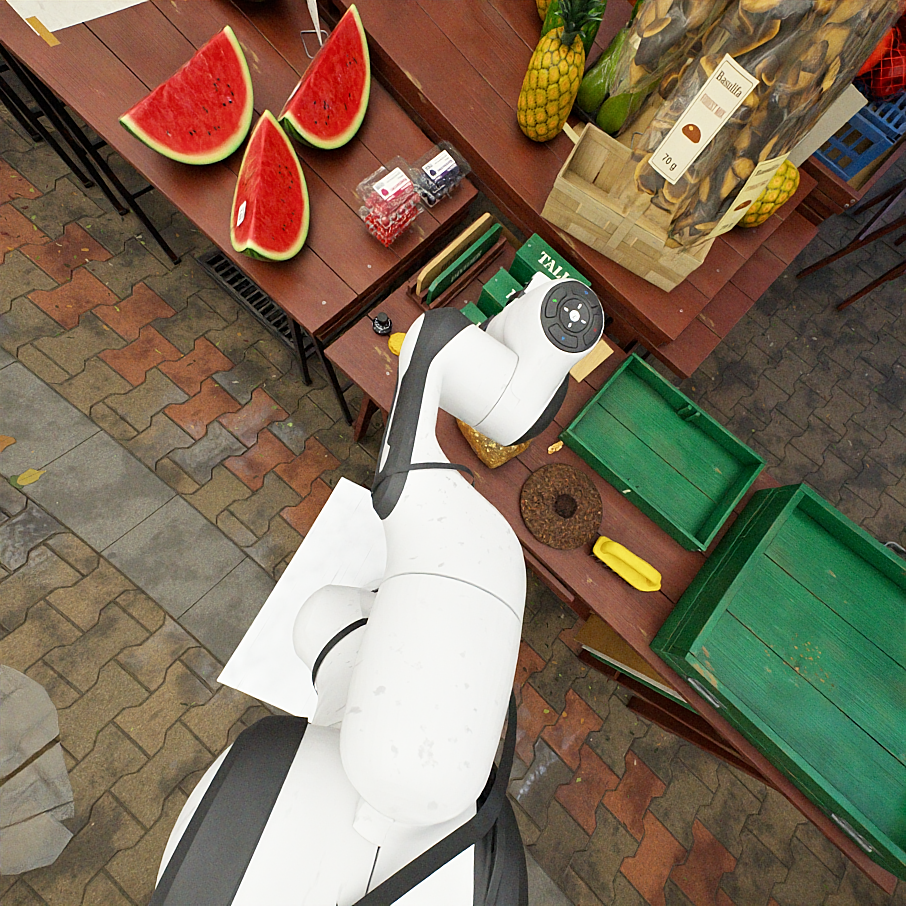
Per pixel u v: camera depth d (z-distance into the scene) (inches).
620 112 42.86
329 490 67.57
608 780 65.69
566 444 41.50
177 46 41.56
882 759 37.55
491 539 12.41
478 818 10.14
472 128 42.73
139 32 41.17
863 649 39.39
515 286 40.92
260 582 63.19
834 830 38.11
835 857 69.16
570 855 62.95
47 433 63.33
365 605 23.44
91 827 55.55
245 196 36.55
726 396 84.27
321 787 10.90
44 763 56.04
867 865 37.99
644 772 66.84
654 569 36.95
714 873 65.82
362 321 40.83
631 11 48.77
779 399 85.94
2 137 71.27
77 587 59.93
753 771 44.89
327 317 38.62
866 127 46.04
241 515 64.72
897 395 90.00
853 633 39.57
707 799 67.65
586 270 42.62
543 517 38.71
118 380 66.18
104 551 61.16
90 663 58.45
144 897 55.12
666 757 67.85
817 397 87.29
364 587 36.89
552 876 62.14
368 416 54.61
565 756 65.32
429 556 11.78
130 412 65.47
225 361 69.34
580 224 40.85
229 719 59.32
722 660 37.10
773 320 89.77
